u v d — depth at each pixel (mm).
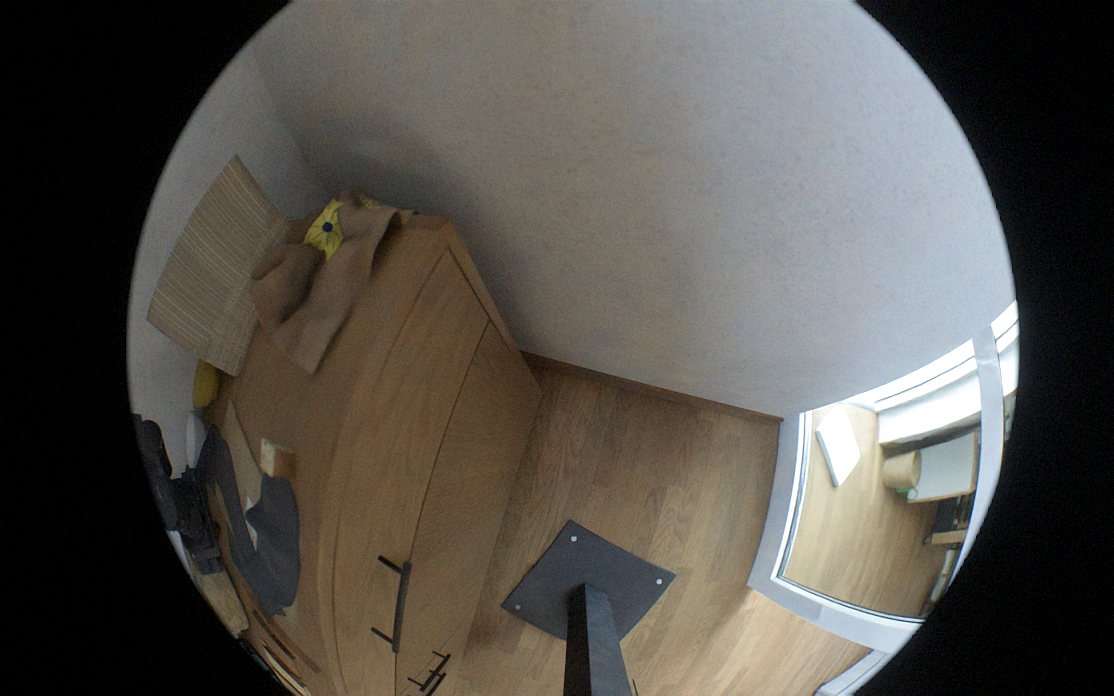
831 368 435
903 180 85
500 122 221
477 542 524
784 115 126
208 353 105
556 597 689
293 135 198
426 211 385
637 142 214
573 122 210
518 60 151
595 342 702
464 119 220
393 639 134
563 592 697
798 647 404
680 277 381
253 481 115
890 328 251
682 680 468
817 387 535
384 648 143
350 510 150
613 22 105
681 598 671
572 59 146
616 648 378
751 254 290
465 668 516
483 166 284
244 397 150
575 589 701
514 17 106
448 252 231
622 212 306
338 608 102
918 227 105
